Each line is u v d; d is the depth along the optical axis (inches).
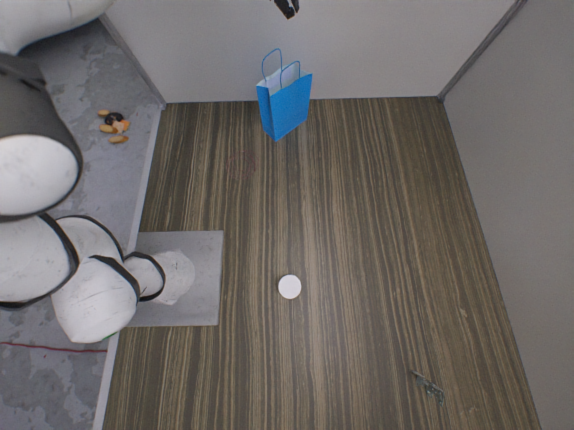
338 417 24.38
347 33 27.94
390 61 31.71
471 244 30.07
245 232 31.01
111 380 25.73
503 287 27.78
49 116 6.46
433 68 32.90
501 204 27.82
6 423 47.16
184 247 29.81
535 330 24.25
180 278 25.80
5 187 5.76
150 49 29.37
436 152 34.58
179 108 37.91
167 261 24.25
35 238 9.63
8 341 52.08
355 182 33.16
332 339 26.76
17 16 5.99
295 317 27.56
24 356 51.07
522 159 25.22
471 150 32.10
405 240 30.36
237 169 33.98
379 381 25.37
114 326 14.46
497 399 24.67
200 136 36.08
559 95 21.66
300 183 33.23
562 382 21.90
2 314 53.94
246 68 32.35
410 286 28.51
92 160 67.11
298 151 34.95
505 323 27.03
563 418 21.85
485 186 29.99
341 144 35.25
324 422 24.26
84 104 73.87
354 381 25.40
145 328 27.39
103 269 15.14
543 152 23.15
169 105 38.14
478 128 30.85
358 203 32.12
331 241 30.46
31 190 6.28
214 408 24.78
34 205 6.69
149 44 28.74
